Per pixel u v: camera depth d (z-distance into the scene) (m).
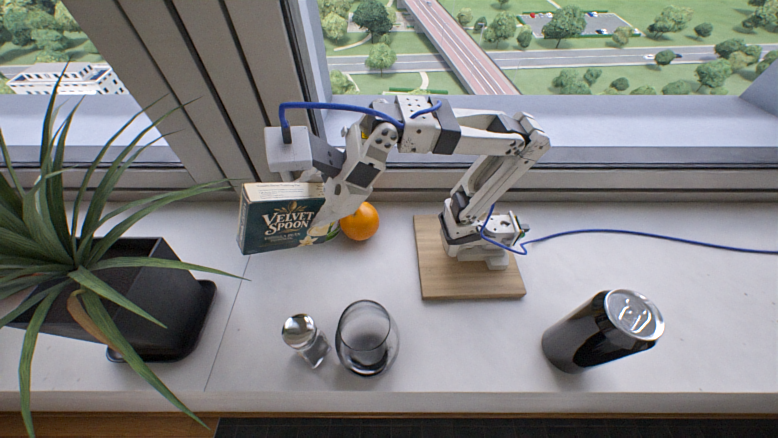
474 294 0.452
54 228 0.285
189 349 0.410
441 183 0.549
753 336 0.427
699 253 0.514
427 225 0.533
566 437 0.908
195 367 0.402
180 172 0.528
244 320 0.442
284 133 0.229
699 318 0.444
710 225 0.551
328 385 0.389
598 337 0.307
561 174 0.530
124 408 0.823
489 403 0.690
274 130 0.246
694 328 0.434
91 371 0.399
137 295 0.321
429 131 0.259
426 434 0.913
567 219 0.560
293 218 0.346
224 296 0.465
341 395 0.411
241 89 0.402
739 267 0.497
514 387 0.387
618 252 0.515
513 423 0.931
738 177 0.535
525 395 0.406
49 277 0.283
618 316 0.297
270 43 0.356
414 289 0.472
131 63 0.375
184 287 0.404
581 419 0.936
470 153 0.289
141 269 0.328
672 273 0.490
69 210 0.574
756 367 0.402
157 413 0.913
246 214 0.311
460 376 0.395
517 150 0.302
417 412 0.915
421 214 0.568
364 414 0.911
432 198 0.582
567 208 0.577
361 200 0.310
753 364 0.404
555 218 0.562
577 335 0.335
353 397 0.430
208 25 0.340
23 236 0.252
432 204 0.583
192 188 0.355
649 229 0.546
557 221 0.557
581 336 0.329
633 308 0.301
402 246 0.523
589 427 0.924
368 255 0.511
